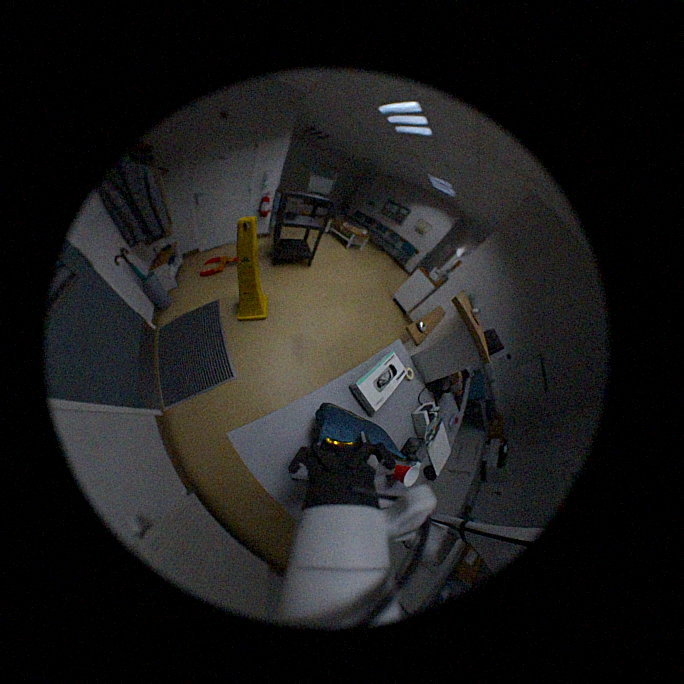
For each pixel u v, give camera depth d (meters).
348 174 2.061
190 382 0.762
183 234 0.831
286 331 1.277
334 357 1.326
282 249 1.553
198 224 0.889
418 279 1.607
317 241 1.416
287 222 1.091
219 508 0.346
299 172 1.676
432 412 0.399
